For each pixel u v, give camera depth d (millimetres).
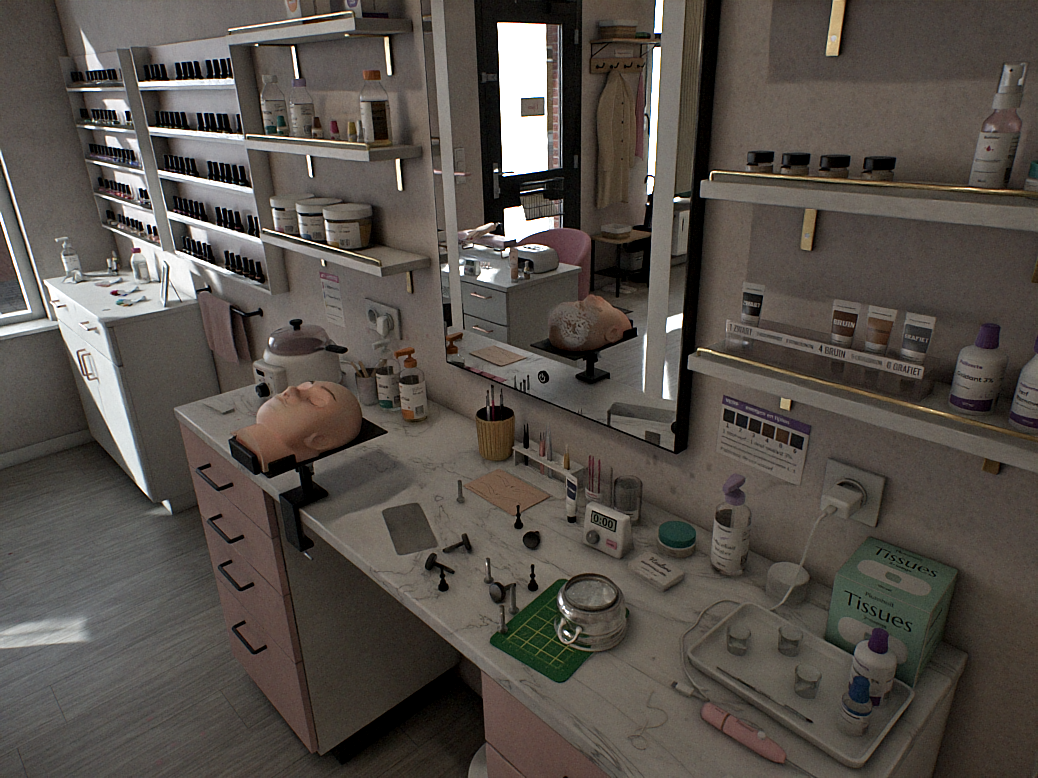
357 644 1806
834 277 976
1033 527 887
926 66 830
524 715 974
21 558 2771
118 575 2655
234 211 2364
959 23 796
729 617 1038
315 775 1866
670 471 1295
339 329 2075
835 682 939
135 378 2766
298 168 1977
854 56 881
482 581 1153
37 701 2122
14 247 3322
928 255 884
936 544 980
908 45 837
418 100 1515
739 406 1146
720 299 1116
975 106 807
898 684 921
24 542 2868
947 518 959
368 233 1737
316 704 1767
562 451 1500
